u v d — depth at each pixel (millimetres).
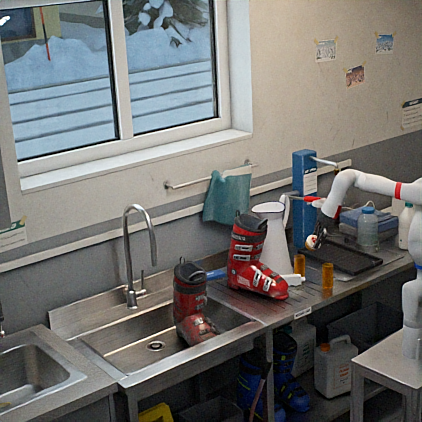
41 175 3159
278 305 3293
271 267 3541
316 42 3774
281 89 3707
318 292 3394
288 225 3965
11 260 3026
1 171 2577
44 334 3068
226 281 3551
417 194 2907
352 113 4066
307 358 3939
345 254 3749
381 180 3006
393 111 4274
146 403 3650
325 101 3916
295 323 3894
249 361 3504
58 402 2604
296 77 3749
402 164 4438
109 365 2895
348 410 3669
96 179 3180
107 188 3224
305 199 3583
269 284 3310
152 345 3263
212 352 2970
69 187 3110
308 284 3477
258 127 3673
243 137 3629
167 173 3401
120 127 3389
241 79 3628
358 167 4201
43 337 3045
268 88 3653
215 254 3651
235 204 3559
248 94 3614
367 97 4110
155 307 3337
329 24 3803
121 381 2784
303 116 3844
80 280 3250
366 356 3186
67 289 3220
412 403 2987
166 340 3304
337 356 3663
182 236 3541
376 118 4197
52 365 2894
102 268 3305
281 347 3739
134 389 2769
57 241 3135
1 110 2853
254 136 3671
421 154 4529
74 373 2772
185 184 3388
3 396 2968
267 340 3191
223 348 3003
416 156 4503
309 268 3642
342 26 3863
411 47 4238
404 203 4093
